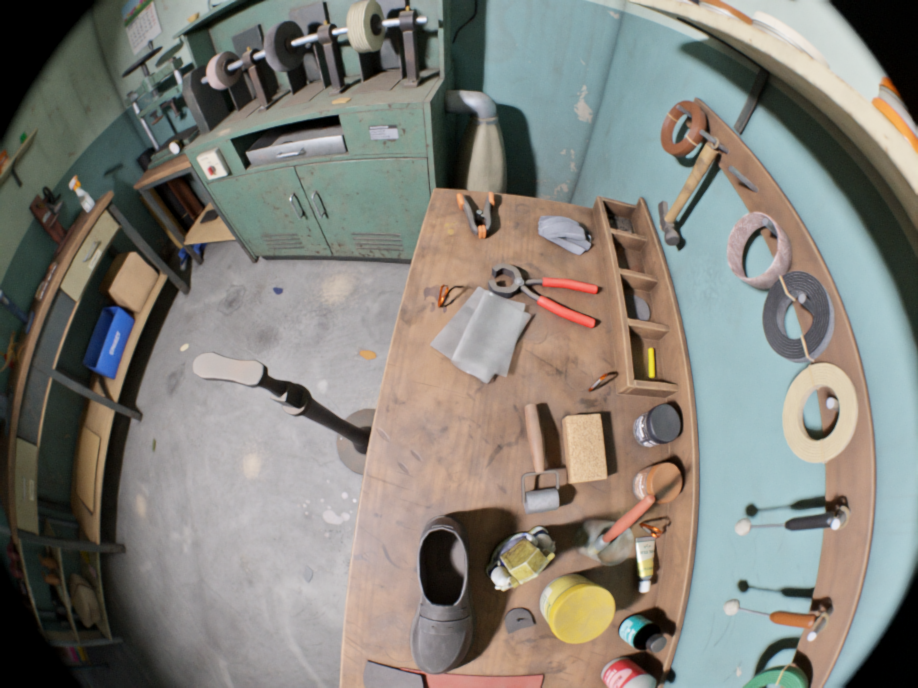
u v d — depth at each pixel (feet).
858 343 0.426
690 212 1.566
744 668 0.394
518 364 1.832
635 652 1.064
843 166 0.340
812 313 0.587
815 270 0.599
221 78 1.900
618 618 1.189
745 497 0.918
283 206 3.508
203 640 2.113
